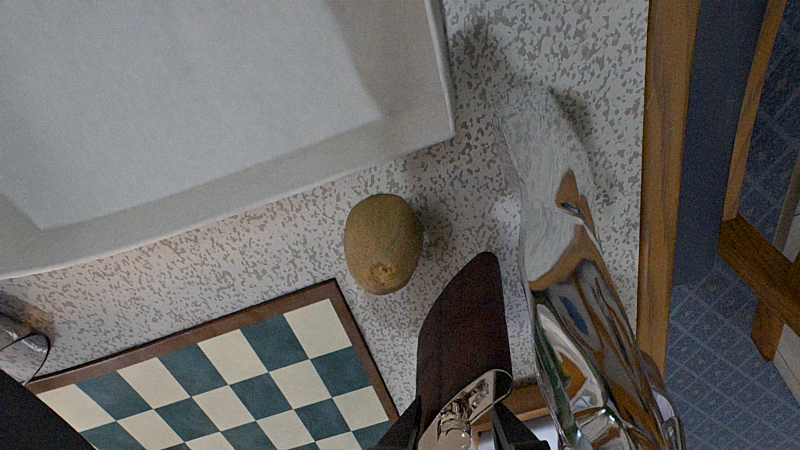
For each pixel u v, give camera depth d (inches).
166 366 15.39
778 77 39.13
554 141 9.51
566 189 8.86
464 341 11.67
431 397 11.98
